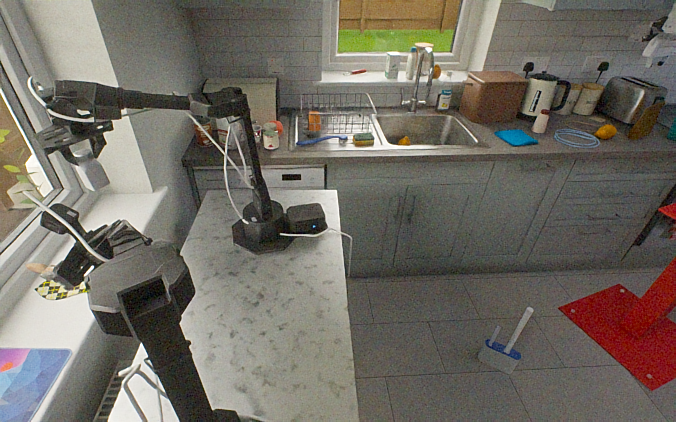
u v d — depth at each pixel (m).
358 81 1.973
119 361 0.936
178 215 1.502
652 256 2.144
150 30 1.266
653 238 1.993
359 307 2.036
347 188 1.727
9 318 0.828
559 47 1.945
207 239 1.095
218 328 0.839
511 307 2.047
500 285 2.181
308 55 1.896
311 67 1.933
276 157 1.564
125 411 0.687
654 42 1.512
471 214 1.868
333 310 0.885
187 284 0.395
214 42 1.832
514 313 2.013
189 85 1.697
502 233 1.973
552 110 1.914
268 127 1.546
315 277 0.973
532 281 2.210
